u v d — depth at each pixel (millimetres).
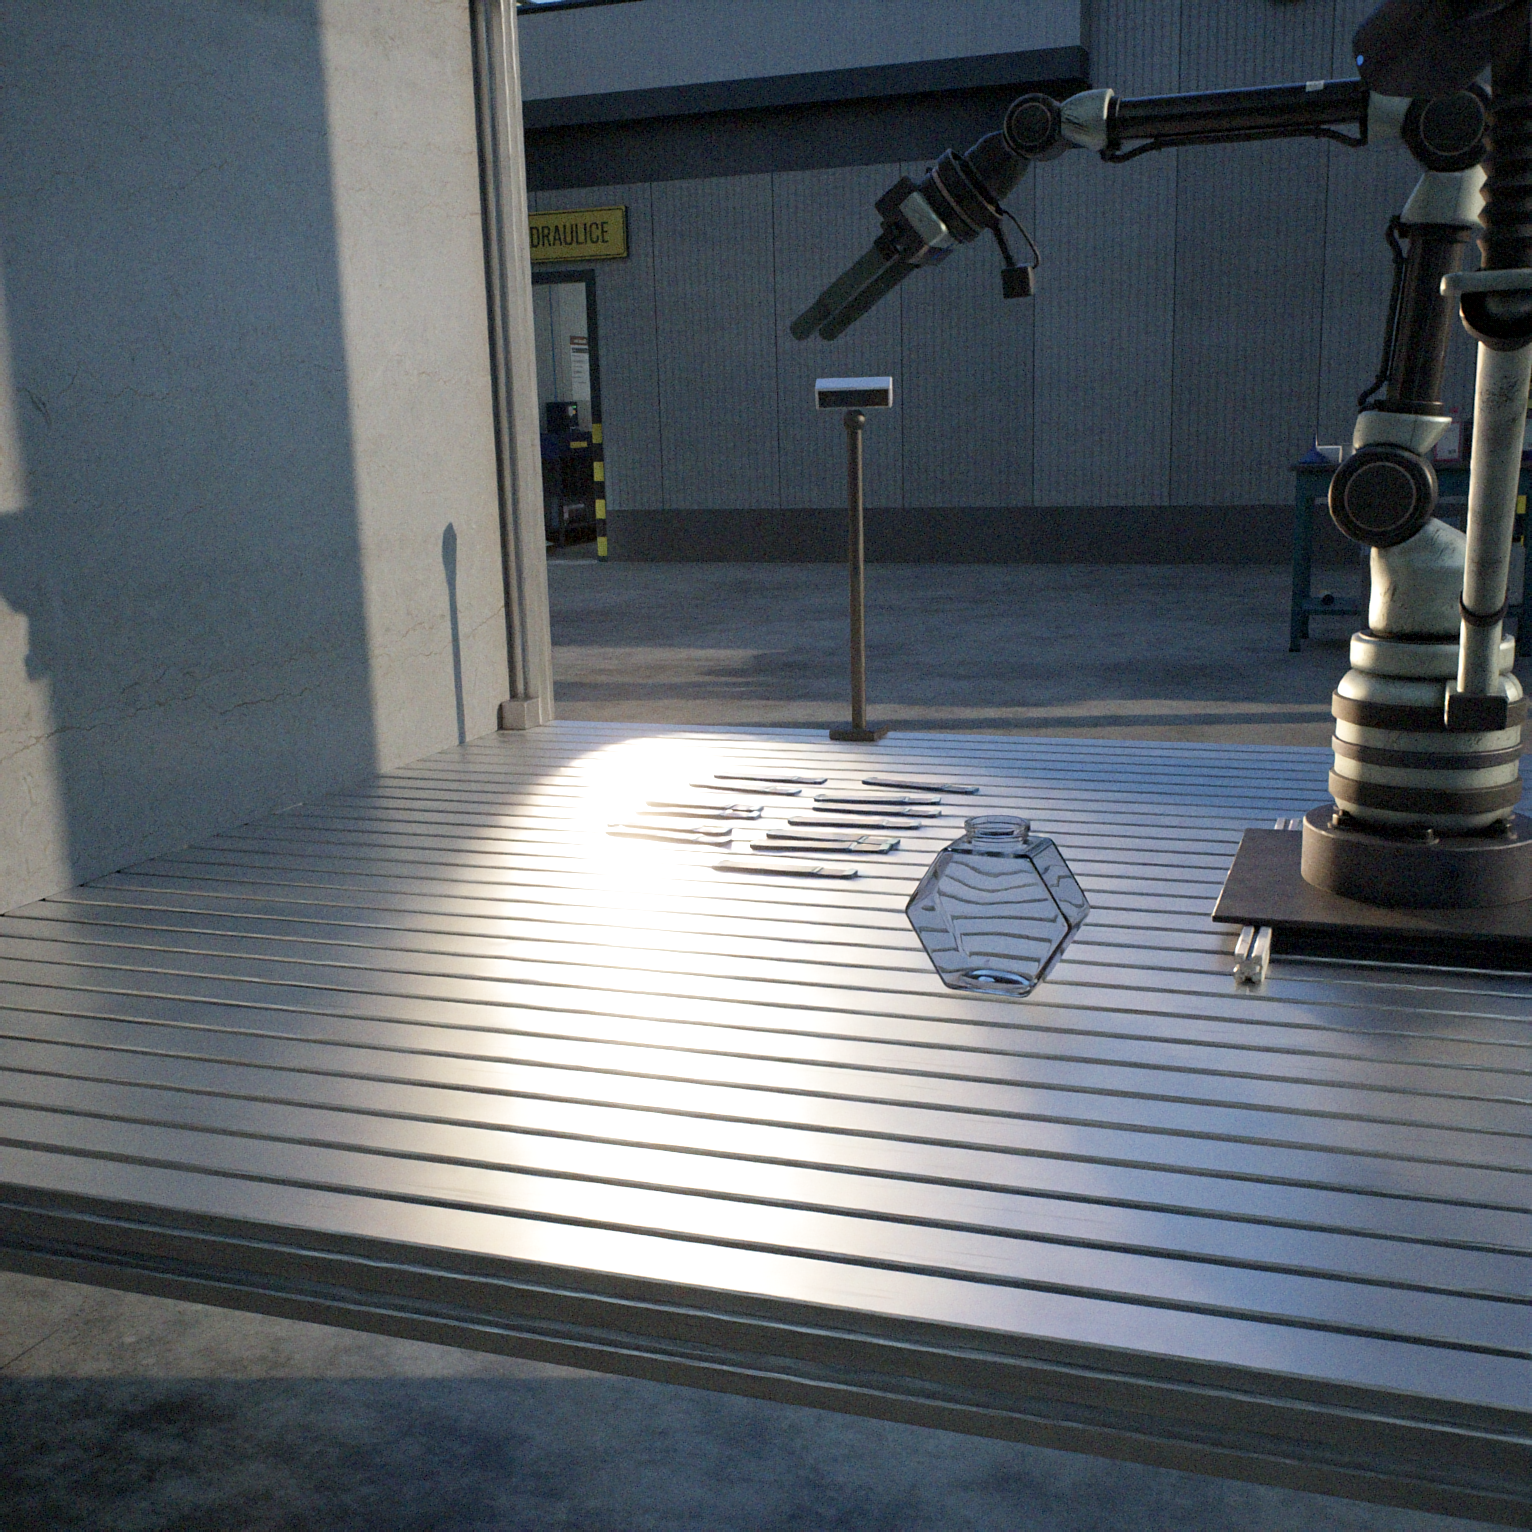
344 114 1923
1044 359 12901
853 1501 1953
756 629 9744
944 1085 1066
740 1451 2052
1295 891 1360
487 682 2288
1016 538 13255
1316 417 12324
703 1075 1093
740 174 13407
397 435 2056
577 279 14059
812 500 13764
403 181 2041
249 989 1285
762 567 13573
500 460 2290
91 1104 1074
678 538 14232
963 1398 810
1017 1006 1201
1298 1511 1913
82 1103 1076
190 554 1716
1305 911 1307
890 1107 1035
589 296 14054
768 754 2105
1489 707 1224
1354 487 1308
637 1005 1226
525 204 2238
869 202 13108
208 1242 921
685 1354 855
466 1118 1036
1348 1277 825
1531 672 7510
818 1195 922
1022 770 1972
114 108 1586
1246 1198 904
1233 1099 1032
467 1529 1923
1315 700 6975
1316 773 1912
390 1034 1182
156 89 1637
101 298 1583
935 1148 976
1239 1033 1139
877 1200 914
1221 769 1947
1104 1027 1156
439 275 2126
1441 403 1301
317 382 1901
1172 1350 762
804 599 11208
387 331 2025
